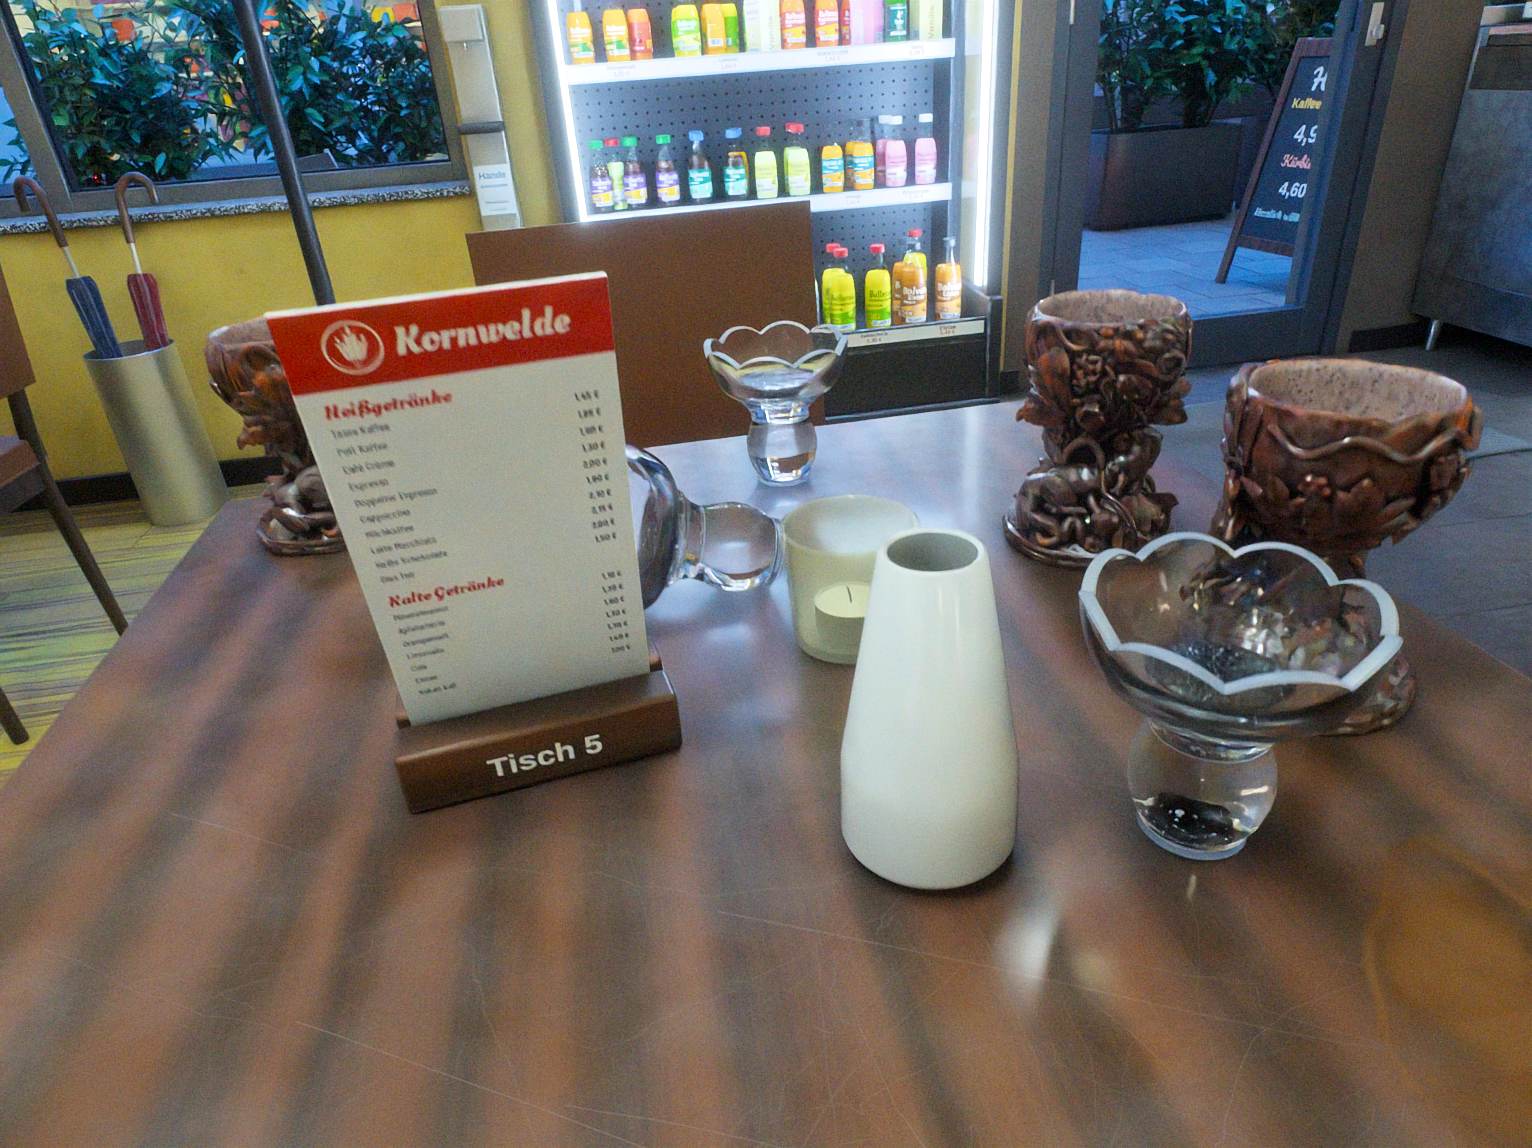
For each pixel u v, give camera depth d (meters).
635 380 1.224
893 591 0.310
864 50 2.359
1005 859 0.353
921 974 0.321
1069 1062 0.290
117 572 2.384
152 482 2.567
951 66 2.438
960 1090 0.284
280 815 0.412
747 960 0.330
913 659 0.313
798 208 1.196
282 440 0.622
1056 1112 0.276
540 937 0.345
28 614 2.214
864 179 2.525
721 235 1.188
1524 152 2.794
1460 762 0.394
